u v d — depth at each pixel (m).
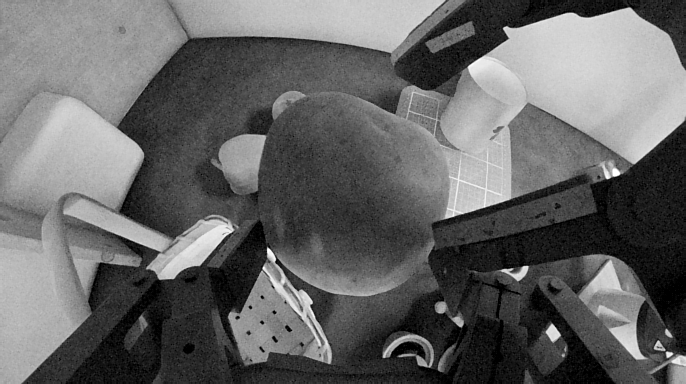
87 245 0.183
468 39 0.054
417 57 0.062
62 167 0.175
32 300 0.137
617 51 0.192
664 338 0.107
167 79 0.424
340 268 0.070
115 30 0.281
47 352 0.146
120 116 0.381
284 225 0.076
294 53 0.425
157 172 0.331
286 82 0.392
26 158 0.128
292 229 0.073
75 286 0.055
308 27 0.410
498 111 0.235
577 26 0.204
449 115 0.312
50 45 0.175
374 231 0.064
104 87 0.314
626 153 0.333
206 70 0.422
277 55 0.425
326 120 0.068
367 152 0.065
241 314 0.253
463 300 0.066
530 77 0.333
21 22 0.119
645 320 0.138
